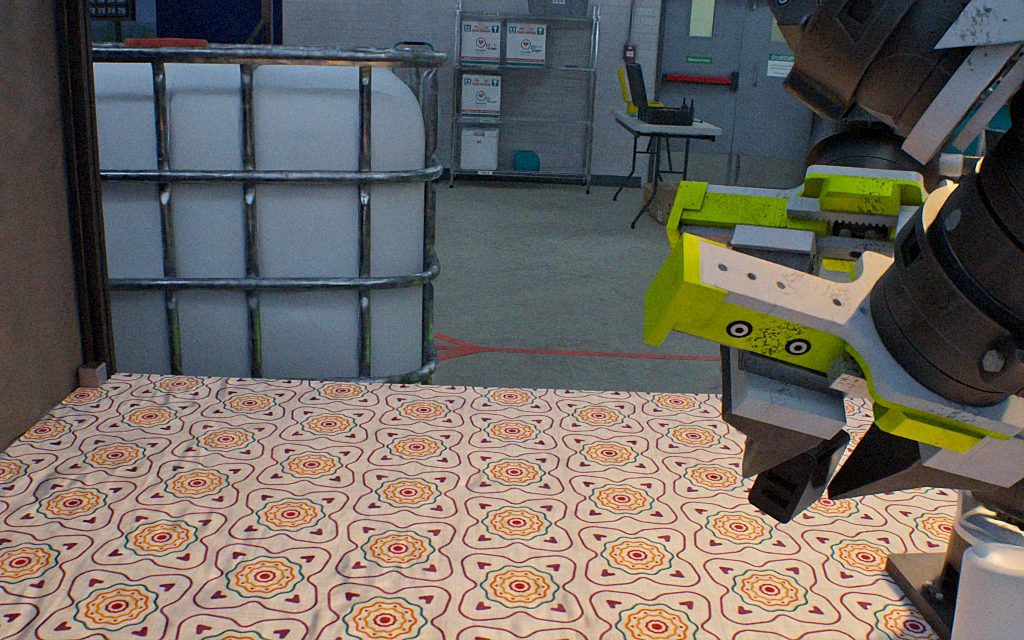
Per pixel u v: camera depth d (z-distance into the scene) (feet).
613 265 17.228
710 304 0.906
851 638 2.395
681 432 3.704
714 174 27.781
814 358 0.957
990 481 1.030
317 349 6.029
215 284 5.673
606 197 25.035
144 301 5.743
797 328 0.924
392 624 2.392
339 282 5.803
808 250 1.359
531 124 24.961
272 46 8.423
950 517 3.067
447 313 13.736
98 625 2.302
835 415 0.980
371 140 5.687
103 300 3.875
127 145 5.477
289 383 4.037
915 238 0.865
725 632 2.412
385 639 2.328
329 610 2.436
